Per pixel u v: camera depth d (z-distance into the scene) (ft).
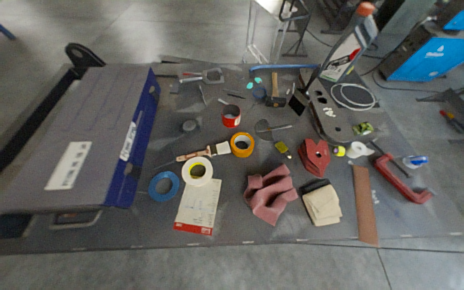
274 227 1.736
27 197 1.300
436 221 1.803
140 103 1.943
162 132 2.364
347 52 2.502
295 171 2.084
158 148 2.221
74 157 1.494
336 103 2.746
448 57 6.667
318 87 2.750
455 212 1.858
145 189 1.921
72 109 1.806
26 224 1.687
